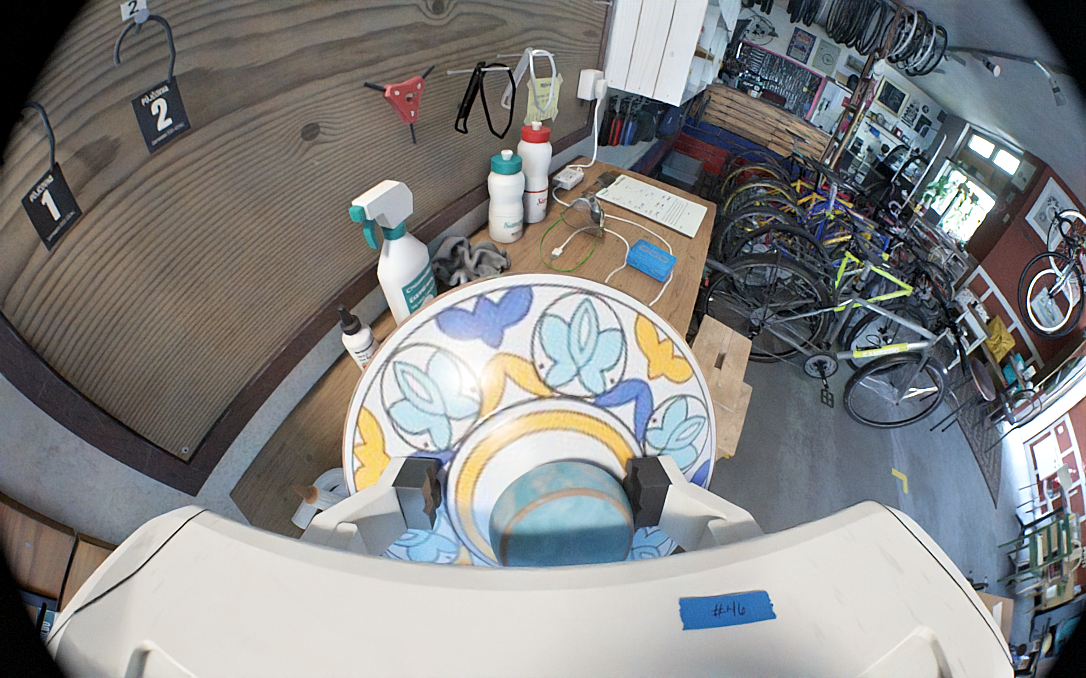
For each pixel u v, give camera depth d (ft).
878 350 3.879
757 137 9.312
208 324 0.753
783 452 4.648
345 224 1.191
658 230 2.558
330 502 0.850
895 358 3.728
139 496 0.544
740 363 3.697
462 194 1.852
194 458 0.769
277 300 1.022
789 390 5.413
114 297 0.377
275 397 1.235
